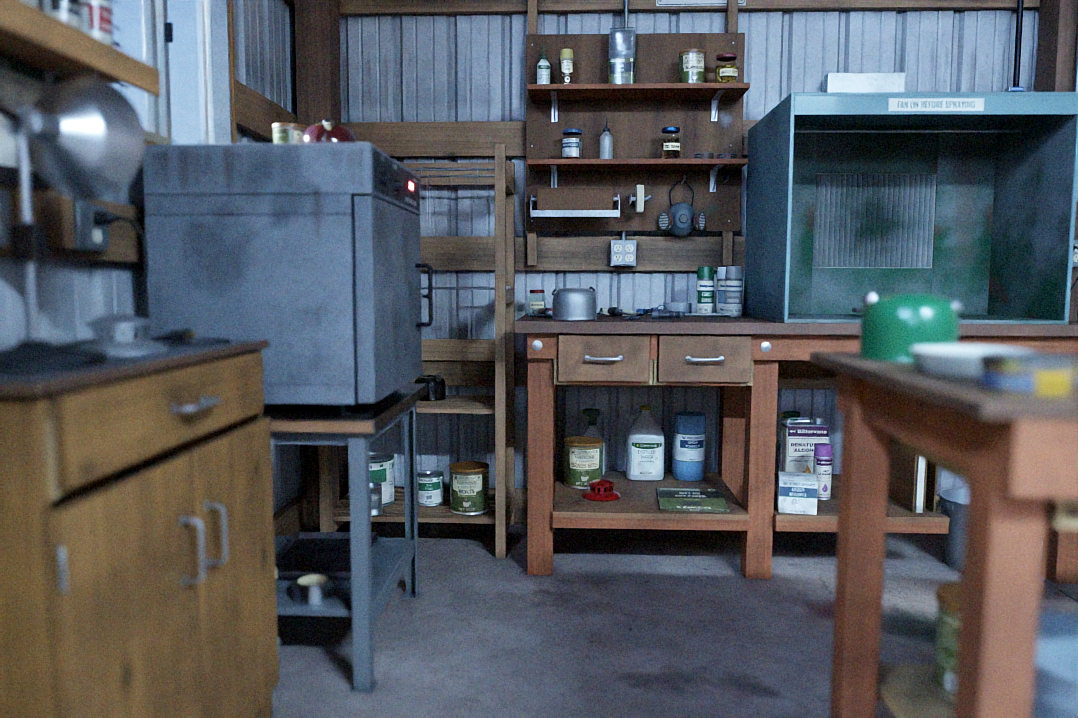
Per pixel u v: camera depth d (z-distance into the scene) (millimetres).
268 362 1958
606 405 3421
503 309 2900
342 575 2228
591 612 2507
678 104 3200
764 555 2781
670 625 2412
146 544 1296
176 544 1395
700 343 2662
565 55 3080
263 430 1788
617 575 2825
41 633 1085
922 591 2677
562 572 2853
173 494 1384
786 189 2610
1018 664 951
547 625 2411
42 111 1232
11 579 1079
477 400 3193
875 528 1414
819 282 3095
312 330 1945
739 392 3223
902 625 2411
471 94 3321
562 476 3272
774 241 2763
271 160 1909
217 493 1557
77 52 1398
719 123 3200
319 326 1943
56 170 1304
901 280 3080
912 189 3062
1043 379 909
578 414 3434
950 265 3066
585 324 2652
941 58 3220
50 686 1092
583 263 3329
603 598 2618
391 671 2121
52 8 1439
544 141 3238
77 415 1113
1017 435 887
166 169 1923
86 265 1874
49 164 1298
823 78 3251
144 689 1290
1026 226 2811
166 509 1360
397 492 3462
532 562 2821
